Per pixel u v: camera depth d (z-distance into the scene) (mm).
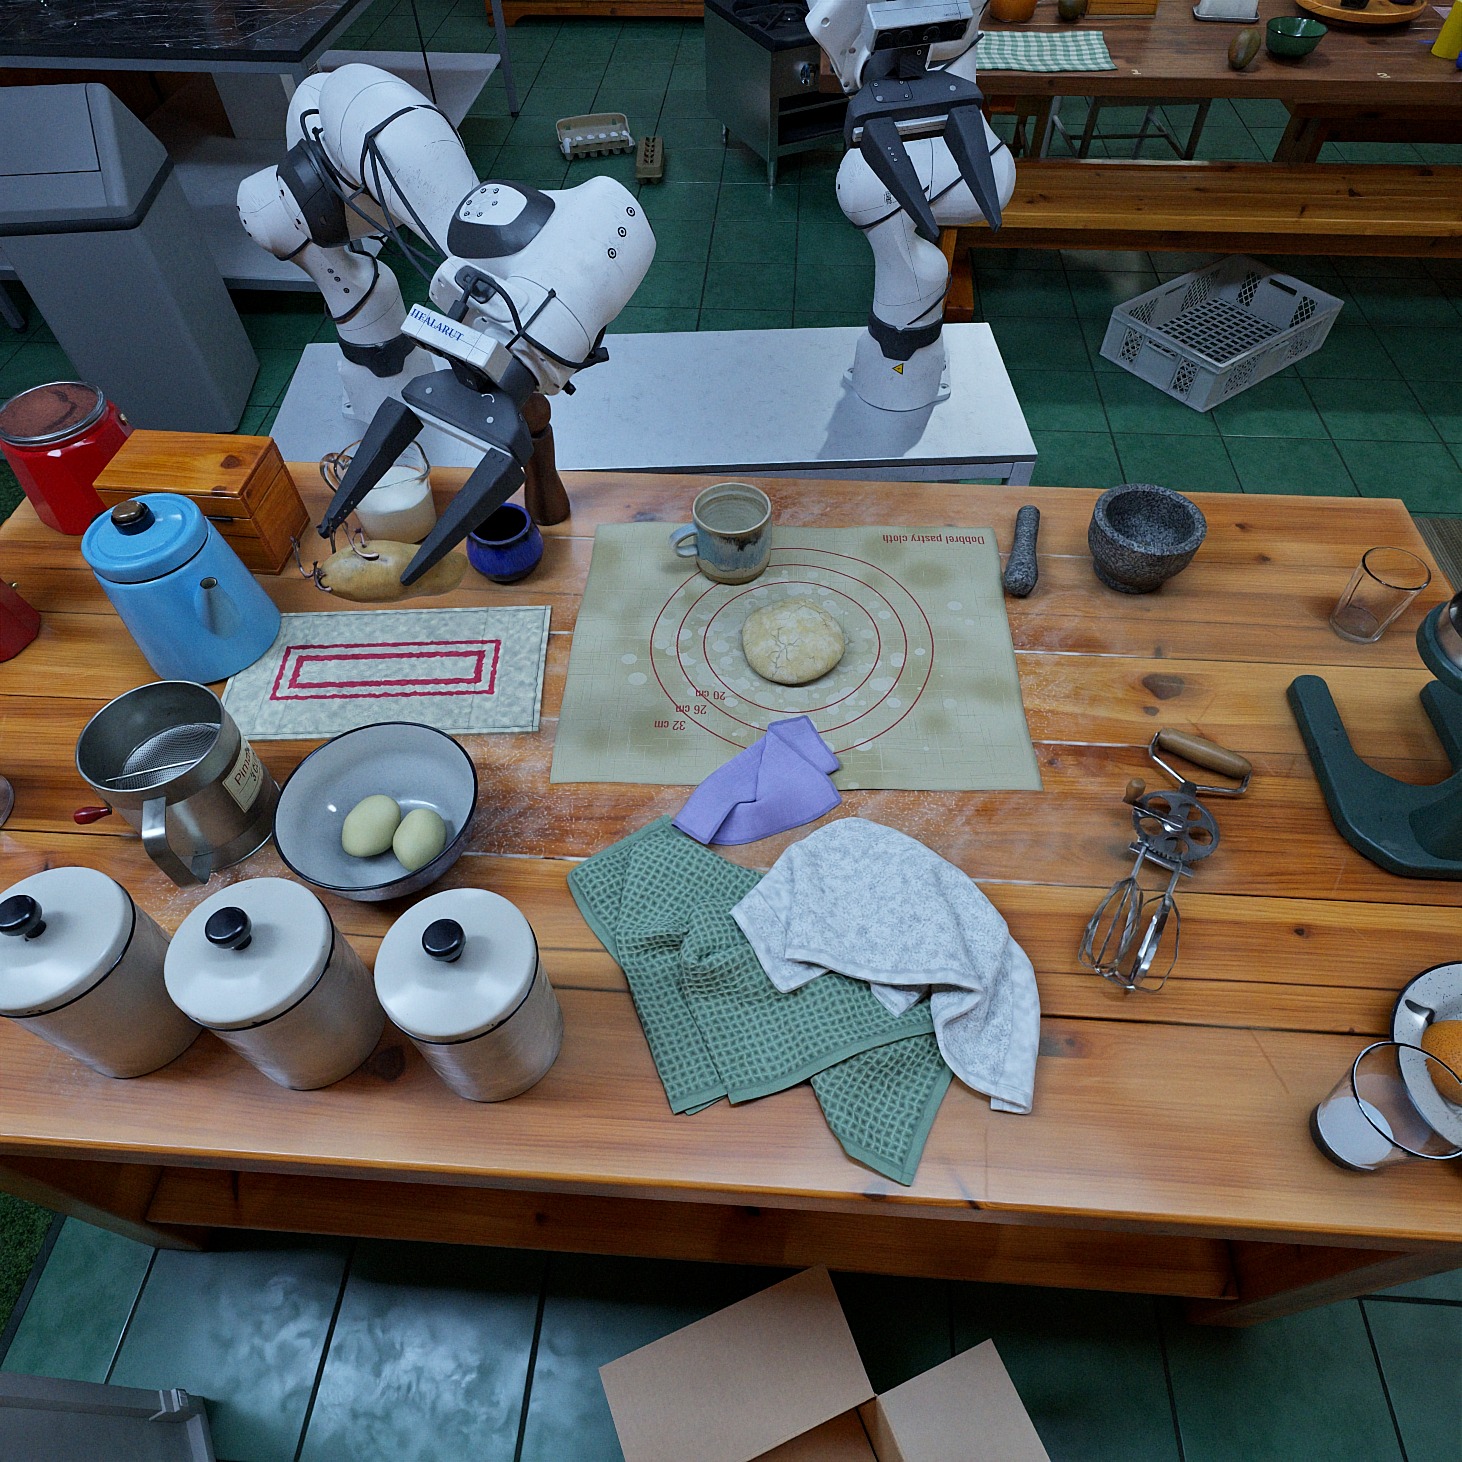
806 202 3705
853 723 1022
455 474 1286
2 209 2298
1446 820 875
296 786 896
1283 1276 1192
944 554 1180
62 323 2523
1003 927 830
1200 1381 1414
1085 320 3174
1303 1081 793
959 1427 1158
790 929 832
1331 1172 750
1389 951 862
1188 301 3156
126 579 954
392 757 953
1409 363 3005
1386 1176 748
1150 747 982
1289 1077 795
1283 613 1116
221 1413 1402
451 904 717
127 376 2655
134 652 1096
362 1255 1525
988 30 2676
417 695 1047
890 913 845
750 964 826
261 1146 770
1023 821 948
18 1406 1053
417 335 753
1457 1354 1431
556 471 1187
